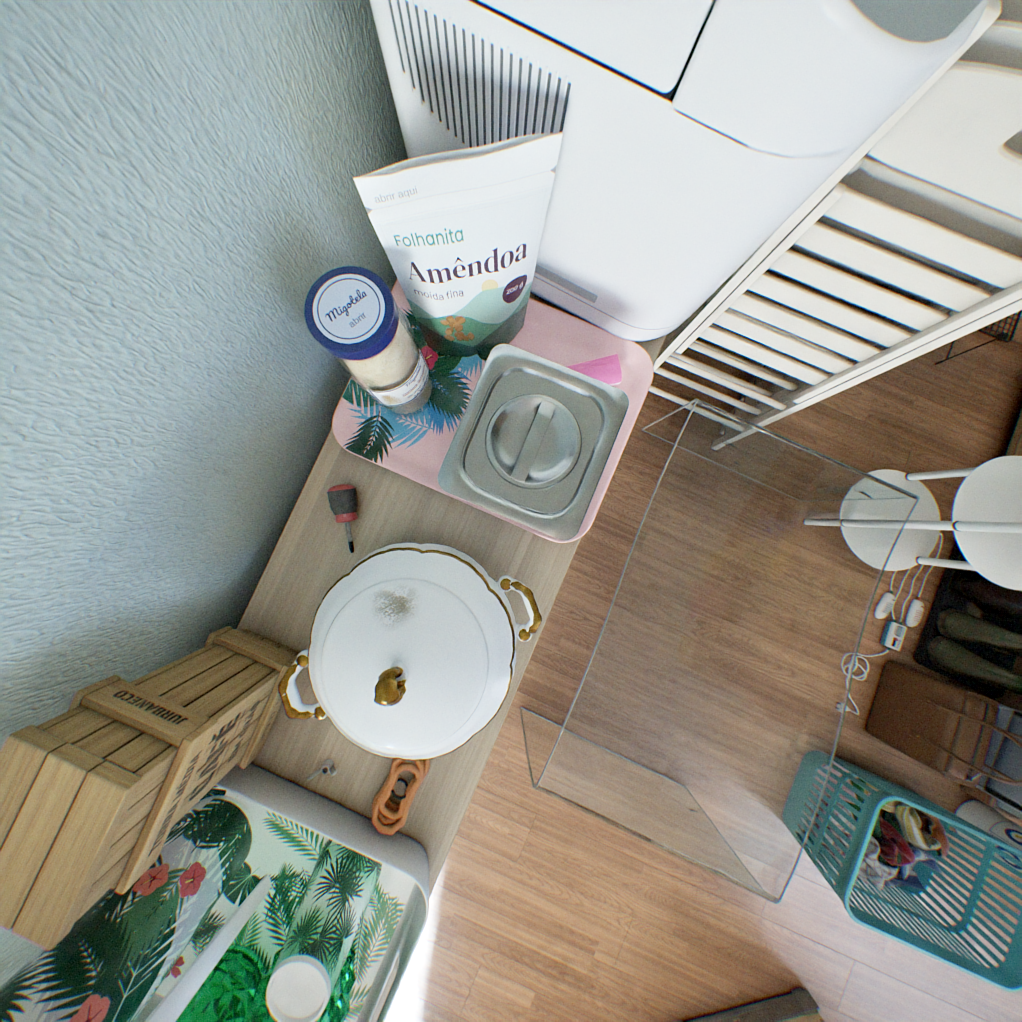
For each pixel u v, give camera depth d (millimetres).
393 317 257
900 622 1149
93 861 208
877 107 173
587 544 1178
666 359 924
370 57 290
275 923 389
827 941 1104
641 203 253
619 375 407
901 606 1166
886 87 164
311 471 423
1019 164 414
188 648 382
